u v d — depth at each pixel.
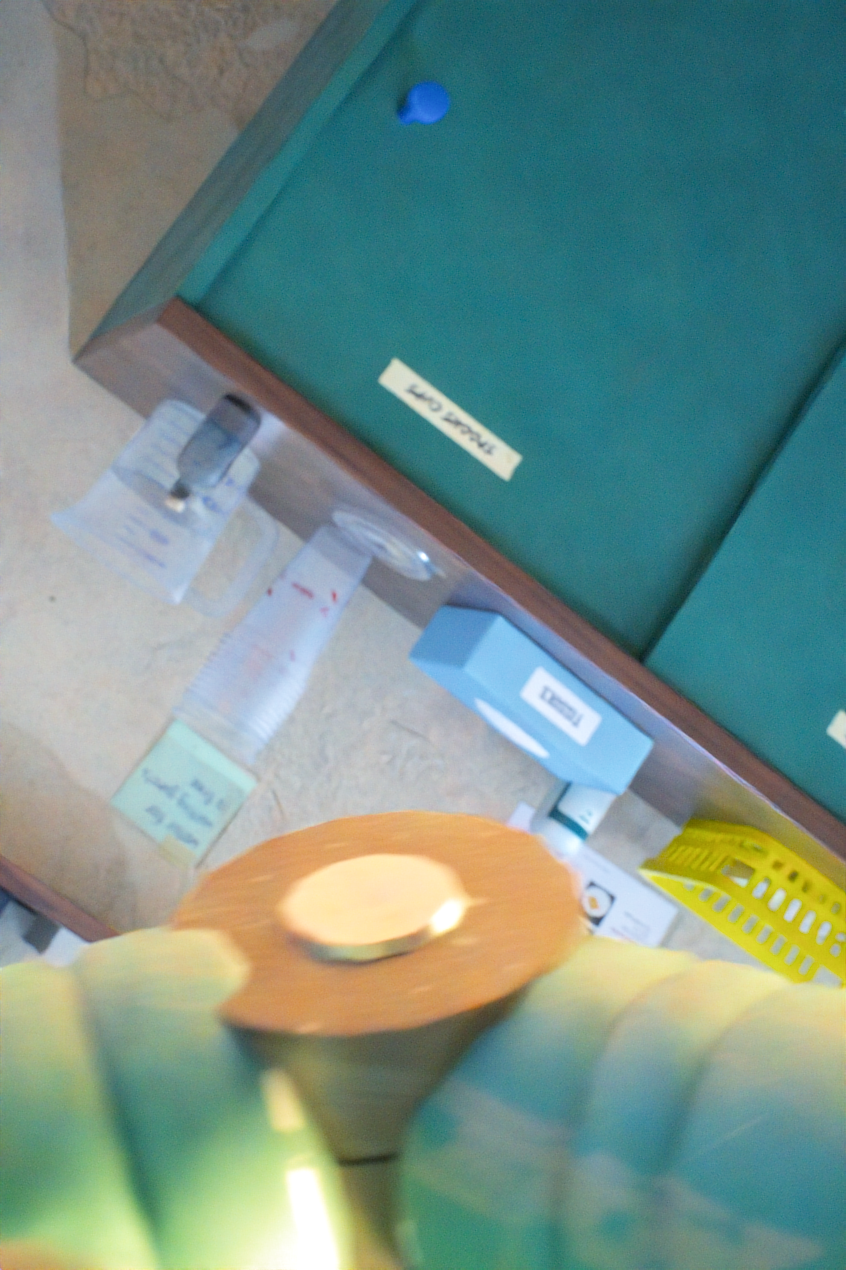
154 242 1.955
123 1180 0.064
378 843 0.075
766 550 1.845
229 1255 0.064
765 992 0.066
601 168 1.805
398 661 2.047
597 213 1.804
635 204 1.817
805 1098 0.060
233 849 1.991
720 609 1.829
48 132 1.919
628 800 2.137
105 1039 0.066
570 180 1.795
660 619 1.831
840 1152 0.059
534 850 0.073
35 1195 0.063
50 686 1.927
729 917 2.180
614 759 1.859
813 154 1.879
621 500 1.816
